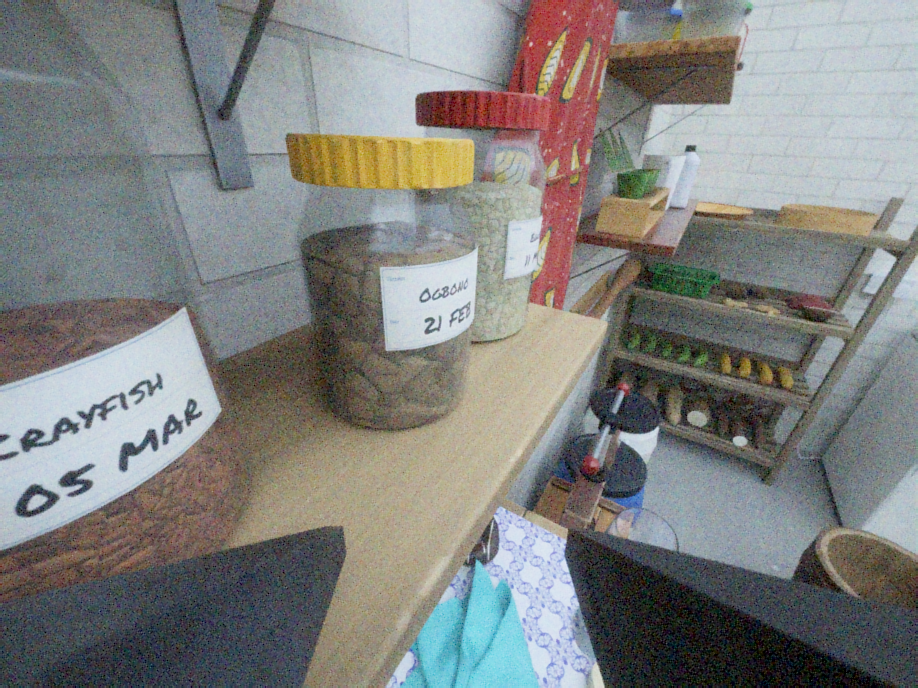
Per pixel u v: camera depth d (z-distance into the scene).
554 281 0.682
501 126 0.228
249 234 0.263
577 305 1.182
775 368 1.953
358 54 0.295
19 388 0.080
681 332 2.177
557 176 0.529
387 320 0.170
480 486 0.178
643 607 0.065
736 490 1.832
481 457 0.195
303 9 0.251
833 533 1.127
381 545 0.151
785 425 2.090
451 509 0.167
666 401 2.147
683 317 2.139
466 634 0.465
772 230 1.466
